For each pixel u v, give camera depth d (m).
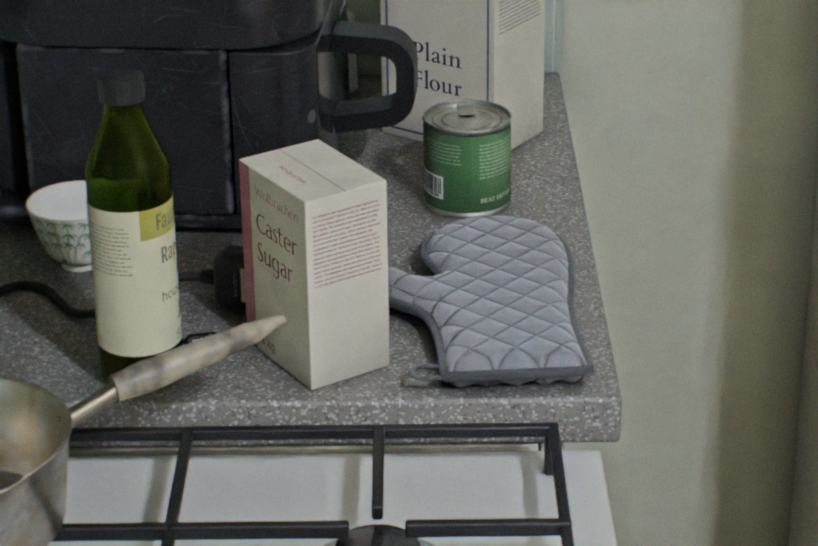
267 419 1.532
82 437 1.492
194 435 1.492
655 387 2.295
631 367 2.285
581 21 2.114
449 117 1.817
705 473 2.343
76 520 1.461
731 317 2.259
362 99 1.870
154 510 1.471
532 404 1.528
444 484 1.498
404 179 1.889
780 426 2.317
